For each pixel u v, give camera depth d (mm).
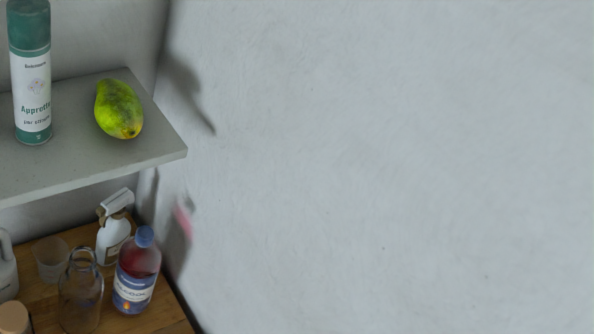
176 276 1012
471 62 352
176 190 931
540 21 301
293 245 616
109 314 954
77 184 653
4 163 663
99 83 760
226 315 828
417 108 406
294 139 575
